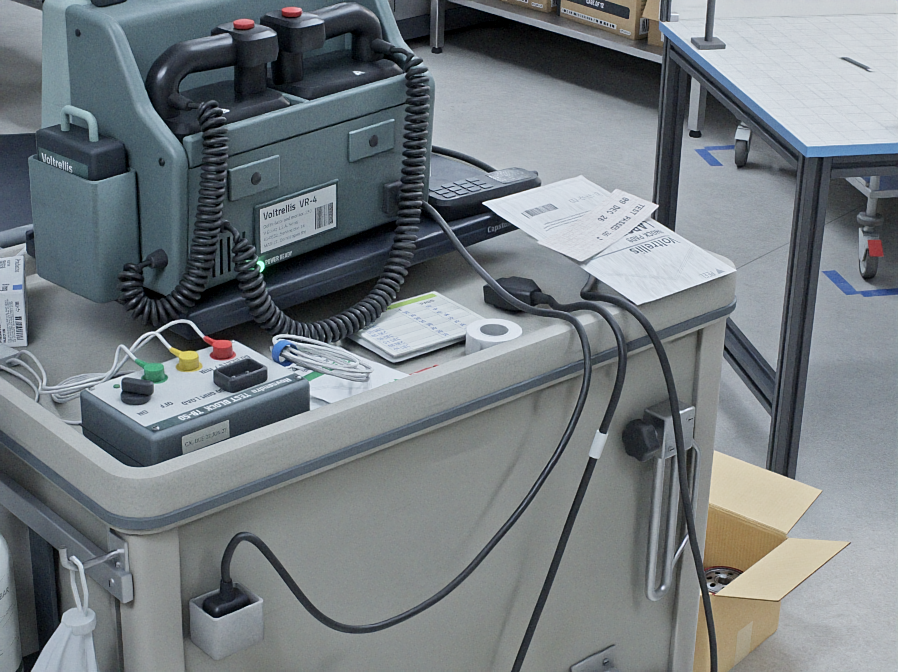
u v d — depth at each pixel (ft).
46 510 4.977
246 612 4.845
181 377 4.974
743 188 17.533
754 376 12.115
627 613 6.243
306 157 5.470
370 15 5.707
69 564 4.614
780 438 11.768
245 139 5.253
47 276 5.365
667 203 13.944
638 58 21.543
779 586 9.728
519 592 5.809
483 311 5.830
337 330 5.439
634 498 6.048
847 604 10.923
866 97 11.837
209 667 5.010
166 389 4.906
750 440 12.817
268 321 5.284
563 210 6.023
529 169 17.882
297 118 5.386
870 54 12.777
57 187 5.192
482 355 5.270
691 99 18.776
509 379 5.340
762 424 13.044
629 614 6.253
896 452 12.700
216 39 5.281
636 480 6.022
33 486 5.093
